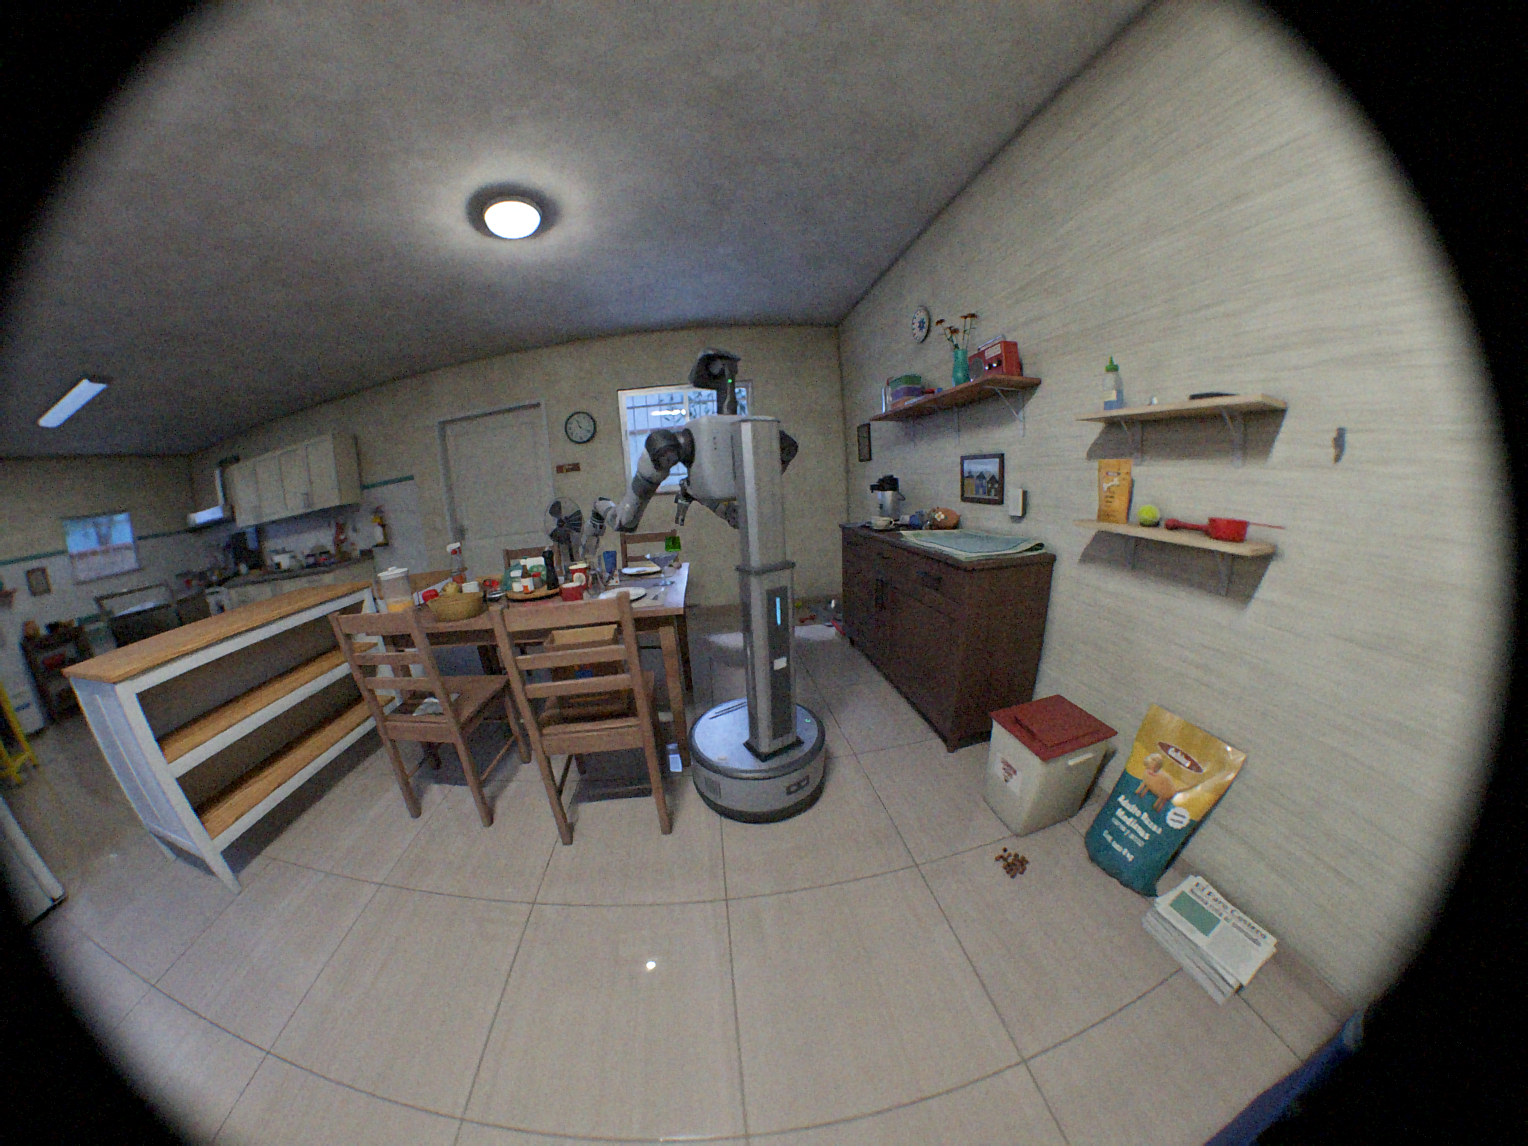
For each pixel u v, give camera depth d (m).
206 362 1.507
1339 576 0.394
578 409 3.268
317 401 2.917
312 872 0.909
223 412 2.288
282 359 1.933
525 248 1.684
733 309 2.856
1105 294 0.880
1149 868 0.700
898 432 2.508
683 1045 0.607
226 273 0.969
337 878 0.917
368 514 3.285
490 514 3.487
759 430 1.090
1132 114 0.531
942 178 1.290
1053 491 1.299
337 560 2.954
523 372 3.148
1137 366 0.847
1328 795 0.368
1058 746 0.961
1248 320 0.495
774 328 3.228
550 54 0.664
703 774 1.321
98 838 0.610
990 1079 0.438
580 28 0.599
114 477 1.921
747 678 1.284
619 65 0.751
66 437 1.184
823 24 0.634
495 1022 0.612
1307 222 0.283
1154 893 0.681
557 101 0.847
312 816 1.164
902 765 1.511
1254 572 0.597
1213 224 0.486
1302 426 0.437
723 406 1.218
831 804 1.357
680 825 1.314
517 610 1.018
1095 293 0.915
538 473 3.442
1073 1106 0.329
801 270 2.261
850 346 3.057
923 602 1.647
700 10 0.591
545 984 0.730
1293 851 0.414
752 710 1.293
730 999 0.714
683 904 0.995
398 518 3.327
